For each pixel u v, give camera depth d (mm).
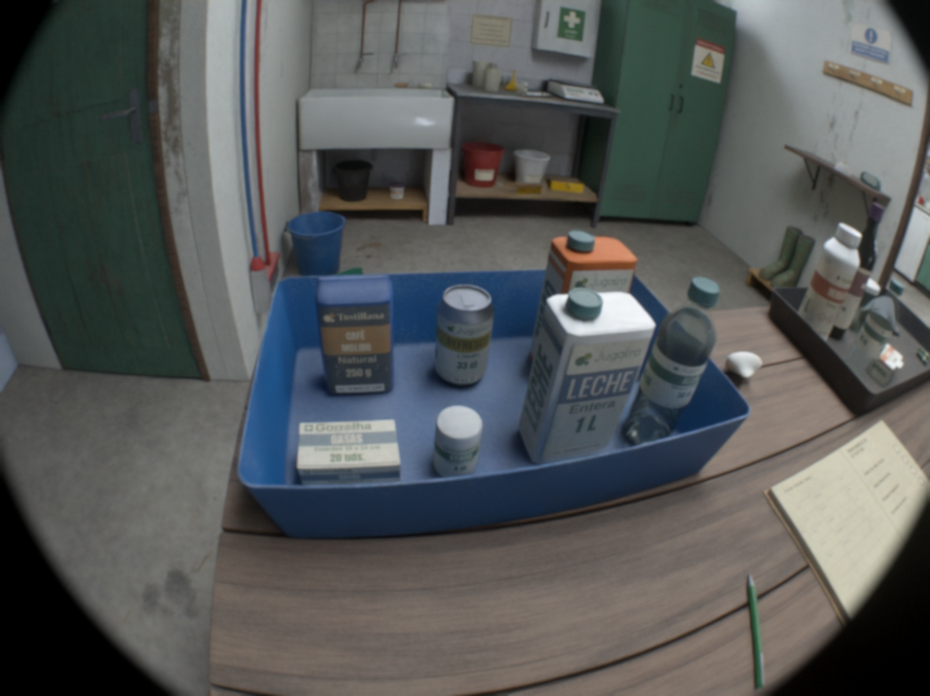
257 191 1755
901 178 1552
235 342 1510
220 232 1308
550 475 359
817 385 608
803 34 2080
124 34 889
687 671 251
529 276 635
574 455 476
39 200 1040
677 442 384
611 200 3245
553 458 470
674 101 2904
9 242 1063
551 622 313
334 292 474
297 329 589
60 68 851
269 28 1624
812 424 527
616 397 437
